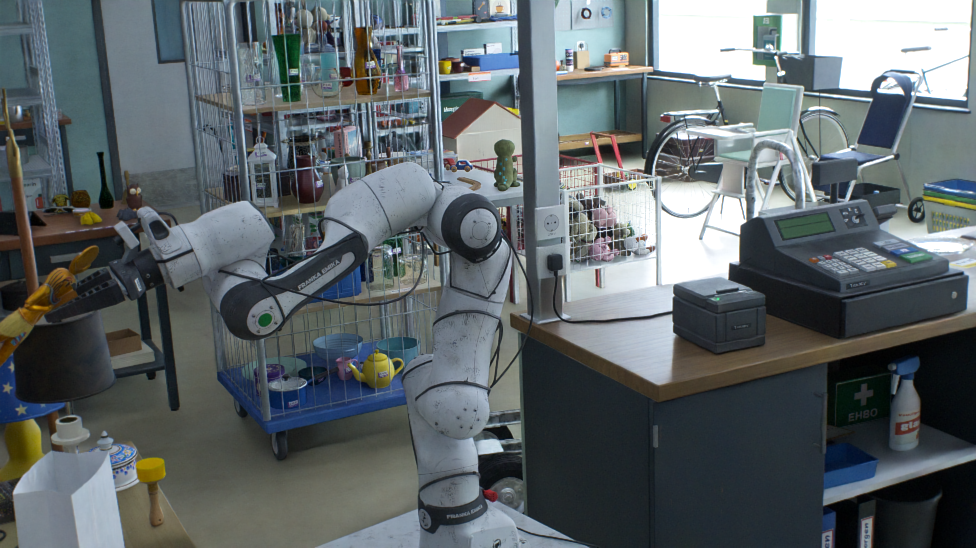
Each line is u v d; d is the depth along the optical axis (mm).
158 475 2110
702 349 2791
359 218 1923
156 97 9620
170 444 4791
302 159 4398
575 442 2937
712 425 2687
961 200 7438
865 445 3255
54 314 1749
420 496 2174
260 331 1832
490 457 3915
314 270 1861
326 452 4644
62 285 1753
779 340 2832
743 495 2776
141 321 5495
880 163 8711
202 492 4331
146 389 5447
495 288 2062
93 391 2094
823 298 2844
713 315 2726
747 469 2765
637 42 11233
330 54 4561
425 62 7269
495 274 2069
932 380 3330
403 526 2380
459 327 2070
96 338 2099
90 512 1660
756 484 2788
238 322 1816
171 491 4350
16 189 2486
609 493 2825
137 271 1785
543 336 3003
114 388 5479
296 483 4373
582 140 11151
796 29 9267
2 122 8345
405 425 4884
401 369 4885
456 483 2129
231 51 4098
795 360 2736
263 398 4421
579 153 11433
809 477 2864
